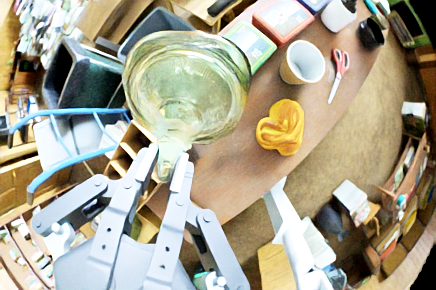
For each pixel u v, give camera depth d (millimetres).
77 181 1716
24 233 595
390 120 797
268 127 377
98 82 732
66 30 1048
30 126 1540
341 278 629
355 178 1034
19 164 686
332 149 1051
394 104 735
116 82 883
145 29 753
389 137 836
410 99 578
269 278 930
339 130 1005
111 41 1048
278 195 817
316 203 1168
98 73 679
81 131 843
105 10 721
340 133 1007
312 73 295
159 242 61
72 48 469
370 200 1014
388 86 724
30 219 867
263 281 941
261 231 1327
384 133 855
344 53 293
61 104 544
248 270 1479
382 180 935
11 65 795
